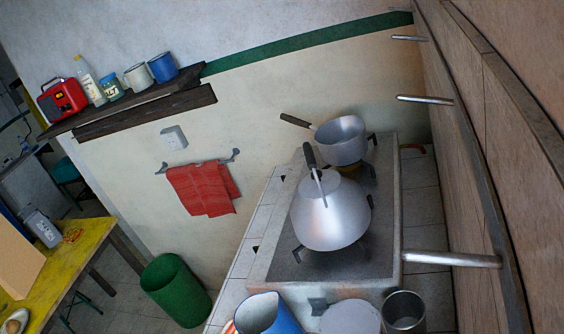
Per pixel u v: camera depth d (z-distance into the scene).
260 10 1.000
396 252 0.708
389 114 1.118
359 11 0.938
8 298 1.469
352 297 0.702
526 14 0.108
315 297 0.731
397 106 1.094
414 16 0.791
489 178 0.187
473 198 0.280
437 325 0.622
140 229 1.894
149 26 1.106
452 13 0.238
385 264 0.691
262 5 0.989
